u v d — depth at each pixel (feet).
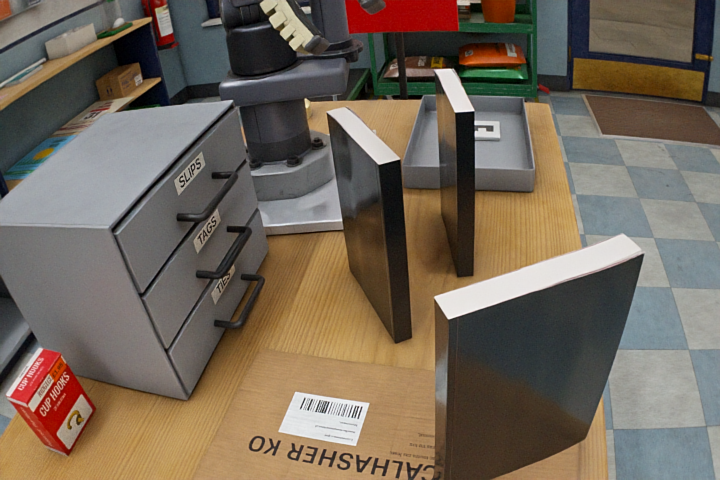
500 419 1.178
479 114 3.320
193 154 1.684
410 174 2.624
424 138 3.102
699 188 6.916
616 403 4.302
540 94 10.262
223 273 1.729
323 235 2.435
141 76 9.449
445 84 1.913
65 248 1.398
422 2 3.372
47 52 7.498
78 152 1.791
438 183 2.617
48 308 1.616
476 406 1.114
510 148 2.899
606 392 4.425
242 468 1.481
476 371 1.041
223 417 1.662
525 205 2.448
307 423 1.600
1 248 1.495
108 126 1.965
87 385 1.816
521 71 9.172
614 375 4.562
